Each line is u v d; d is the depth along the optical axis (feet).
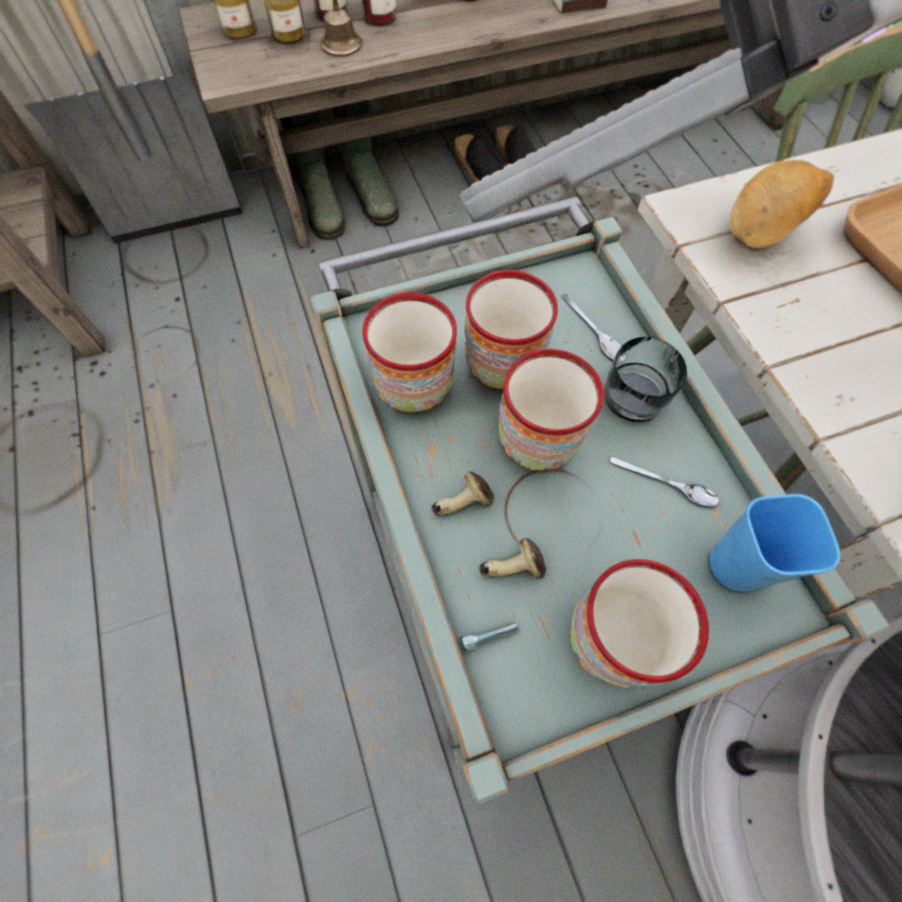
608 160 0.633
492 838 3.263
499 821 3.300
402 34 4.194
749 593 1.725
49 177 4.757
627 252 5.259
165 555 3.971
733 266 2.128
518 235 5.341
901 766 1.819
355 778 3.388
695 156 5.851
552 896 3.148
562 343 2.128
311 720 3.523
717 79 0.595
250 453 4.323
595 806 3.336
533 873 3.193
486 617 1.687
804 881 2.642
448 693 1.540
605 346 2.114
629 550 1.780
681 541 1.795
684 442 1.949
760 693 3.000
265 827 3.277
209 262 5.161
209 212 5.331
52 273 4.206
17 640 3.715
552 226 5.395
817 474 2.052
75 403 4.502
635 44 5.965
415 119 5.067
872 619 1.597
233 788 3.360
